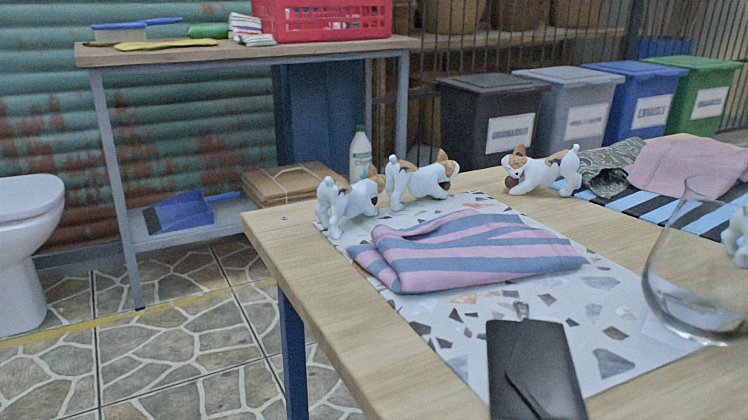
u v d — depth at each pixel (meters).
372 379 0.379
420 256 0.489
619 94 2.636
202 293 1.965
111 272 2.104
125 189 2.179
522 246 0.519
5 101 1.899
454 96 2.344
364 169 2.211
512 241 0.524
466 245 0.515
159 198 2.255
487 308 0.456
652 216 0.630
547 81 2.424
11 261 1.642
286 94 2.262
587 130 2.533
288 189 2.000
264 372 1.575
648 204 0.662
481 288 0.485
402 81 2.014
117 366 1.601
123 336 1.733
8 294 1.695
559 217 0.634
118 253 2.238
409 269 0.471
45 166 2.022
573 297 0.472
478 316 0.445
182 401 1.469
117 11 1.953
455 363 0.391
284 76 2.244
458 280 0.473
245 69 2.225
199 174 2.293
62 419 1.412
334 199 0.567
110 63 1.543
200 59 1.646
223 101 2.232
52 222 1.664
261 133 2.352
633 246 0.566
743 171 0.711
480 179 0.751
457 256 0.493
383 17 1.908
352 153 2.186
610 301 0.466
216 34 1.884
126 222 1.740
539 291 0.480
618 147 0.837
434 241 0.540
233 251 2.264
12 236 1.585
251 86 2.260
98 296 1.948
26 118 1.944
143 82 2.073
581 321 0.439
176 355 1.646
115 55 1.541
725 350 0.410
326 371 1.579
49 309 1.873
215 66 1.697
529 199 0.684
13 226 1.582
